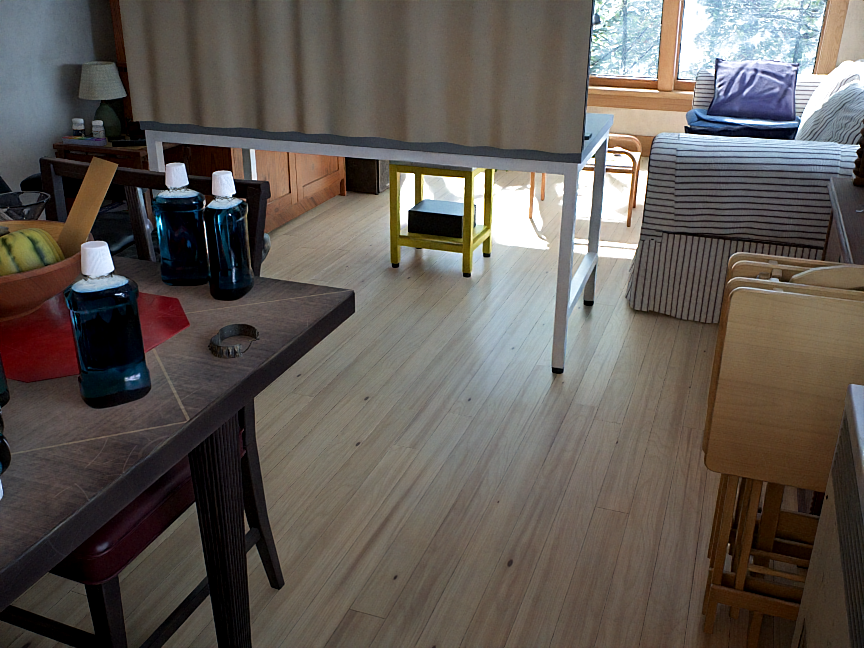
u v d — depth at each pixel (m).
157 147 3.003
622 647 1.705
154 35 2.792
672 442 2.425
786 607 1.645
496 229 4.297
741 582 1.675
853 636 1.009
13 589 0.787
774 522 1.723
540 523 2.075
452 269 3.747
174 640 1.715
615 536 2.031
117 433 0.990
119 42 3.721
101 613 1.317
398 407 2.603
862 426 1.195
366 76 2.631
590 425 2.509
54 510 0.852
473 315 3.270
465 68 2.507
